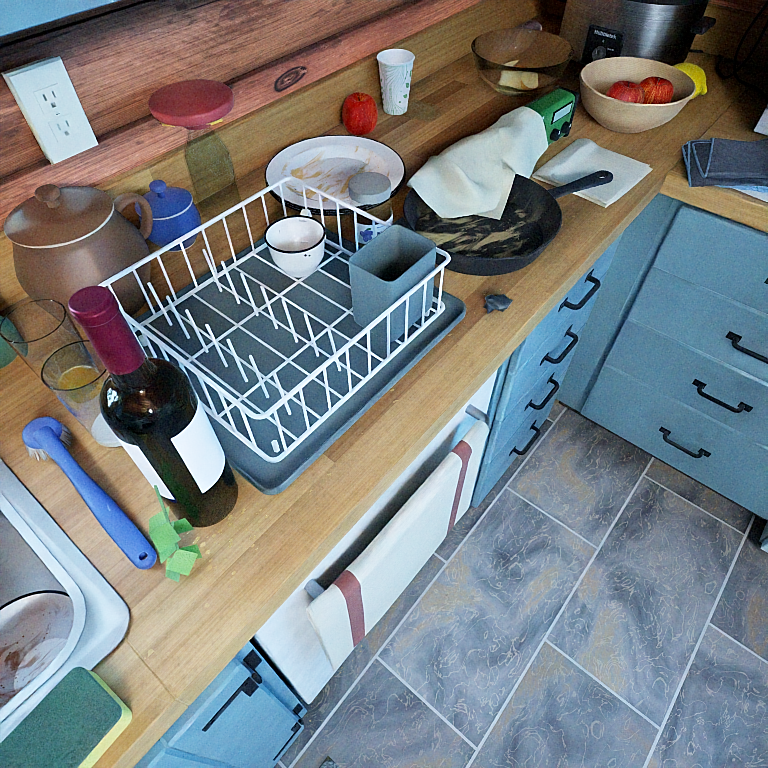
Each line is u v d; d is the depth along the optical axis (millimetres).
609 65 1174
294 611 778
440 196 942
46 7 434
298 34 1011
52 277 693
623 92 1068
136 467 643
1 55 697
